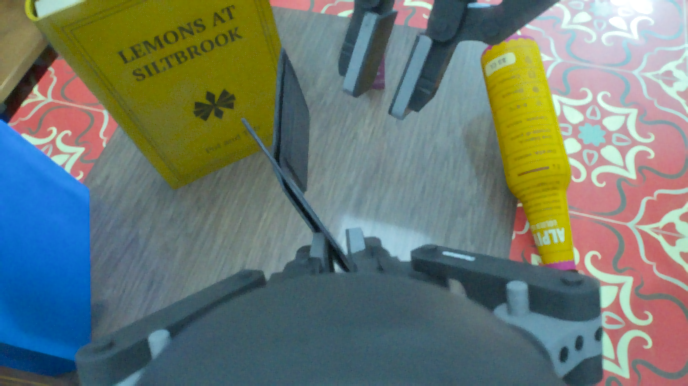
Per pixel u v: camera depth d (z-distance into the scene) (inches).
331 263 7.11
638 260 16.19
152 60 13.76
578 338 4.21
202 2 13.06
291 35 22.45
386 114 19.86
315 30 22.48
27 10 11.54
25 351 13.66
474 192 17.85
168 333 4.59
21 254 14.10
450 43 7.31
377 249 6.13
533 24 21.67
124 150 20.02
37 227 15.24
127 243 17.95
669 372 14.48
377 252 6.13
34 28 29.91
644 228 16.71
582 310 4.25
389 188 18.21
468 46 21.29
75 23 11.85
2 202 14.02
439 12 6.98
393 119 19.71
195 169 18.49
